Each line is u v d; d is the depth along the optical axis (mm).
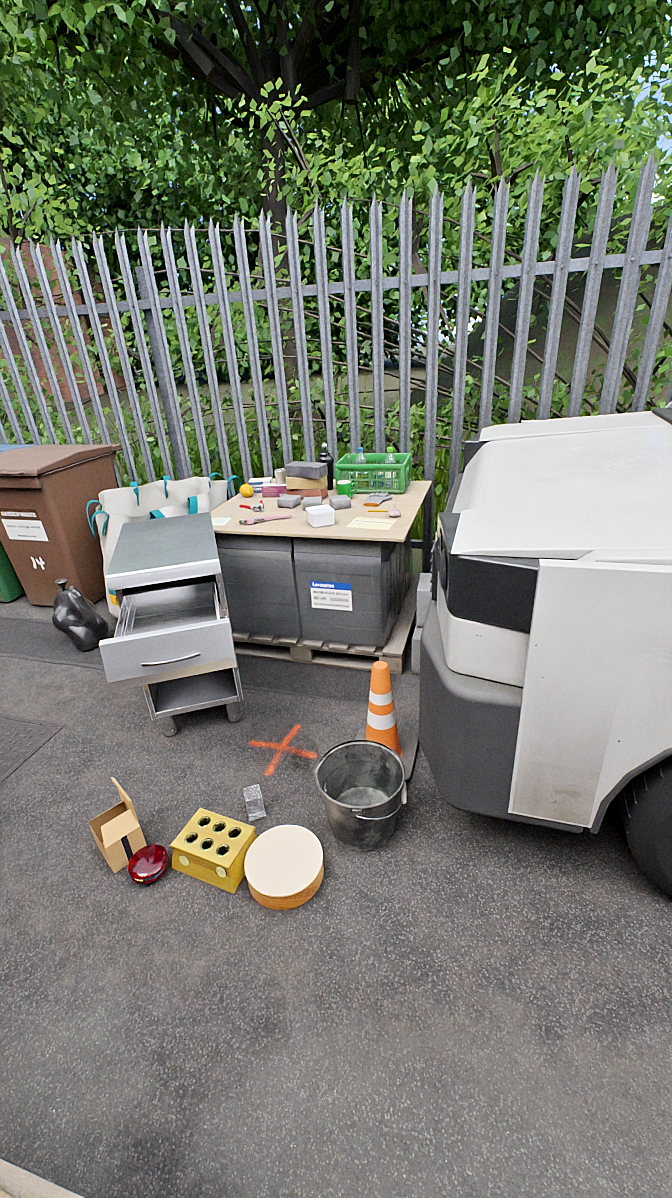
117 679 1619
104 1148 1160
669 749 1246
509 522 1385
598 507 1410
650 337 2577
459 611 1328
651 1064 1234
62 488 3190
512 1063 1246
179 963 1484
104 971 1477
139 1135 1175
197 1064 1279
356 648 2651
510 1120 1161
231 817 1919
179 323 3193
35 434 3856
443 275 2706
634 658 1168
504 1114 1169
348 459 3168
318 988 1406
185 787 2062
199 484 3498
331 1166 1113
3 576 3600
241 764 2158
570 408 2807
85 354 3456
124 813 1755
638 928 1500
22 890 1715
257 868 1648
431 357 2890
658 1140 1125
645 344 2598
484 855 1725
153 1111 1209
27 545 3335
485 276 2659
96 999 1417
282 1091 1225
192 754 2225
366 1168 1108
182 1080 1254
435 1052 1271
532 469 1900
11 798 2068
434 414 3015
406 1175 1096
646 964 1418
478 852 1736
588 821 1418
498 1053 1264
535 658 1237
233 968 1463
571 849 1730
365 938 1512
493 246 2581
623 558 1111
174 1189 1100
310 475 2827
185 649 1654
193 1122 1188
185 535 2196
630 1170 1089
